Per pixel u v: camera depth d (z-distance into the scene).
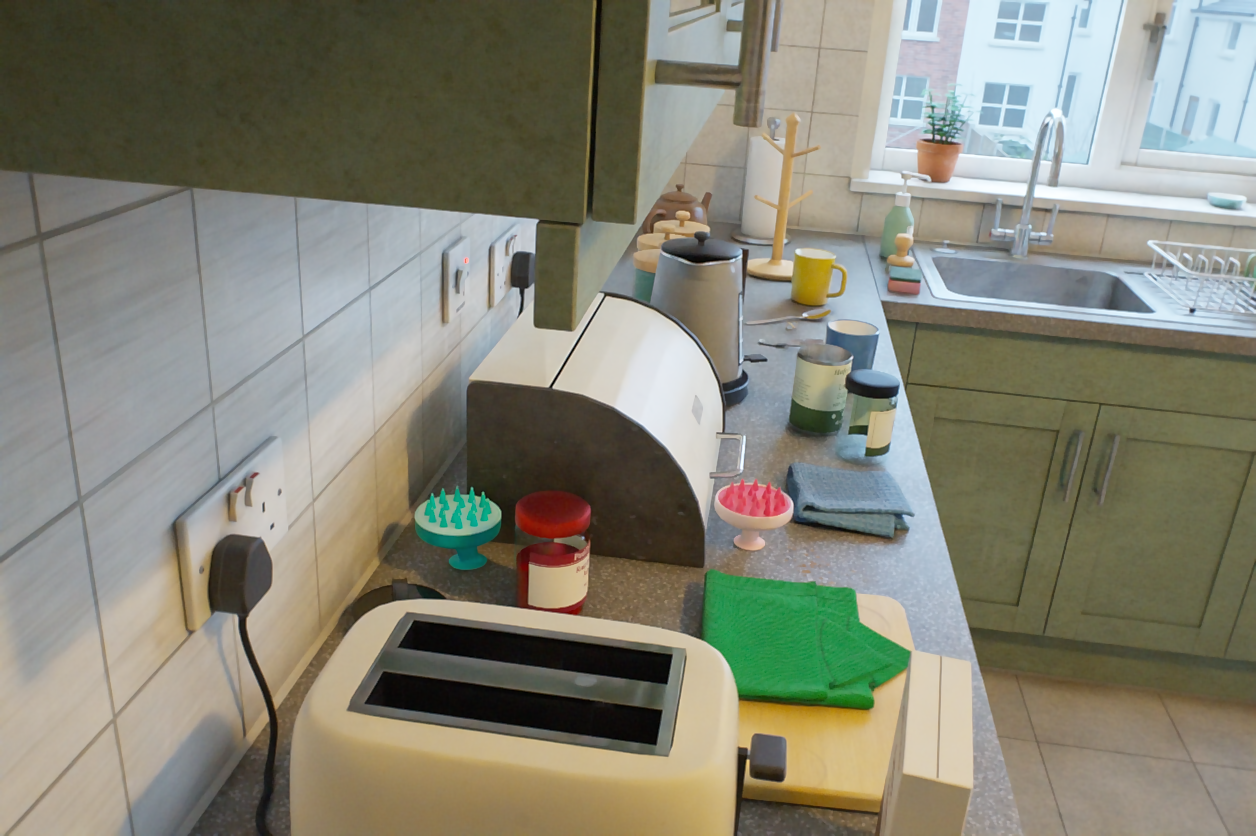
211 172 0.432
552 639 0.680
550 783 0.568
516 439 1.117
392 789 0.581
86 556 0.611
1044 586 2.405
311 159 0.424
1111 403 2.227
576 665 0.685
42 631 0.578
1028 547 2.383
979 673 1.000
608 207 0.416
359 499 1.047
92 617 0.623
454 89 0.406
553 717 0.633
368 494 1.071
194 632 0.747
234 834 0.761
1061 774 2.244
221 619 0.785
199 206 0.691
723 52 0.874
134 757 0.686
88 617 0.619
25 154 0.440
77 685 0.616
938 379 2.258
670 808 0.568
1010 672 2.566
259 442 0.816
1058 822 2.112
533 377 1.123
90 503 0.609
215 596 0.739
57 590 0.587
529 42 0.396
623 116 0.403
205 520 0.726
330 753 0.586
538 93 0.402
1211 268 2.420
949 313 2.167
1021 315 2.149
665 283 1.544
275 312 0.818
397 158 0.419
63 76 0.425
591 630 0.690
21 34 0.421
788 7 2.554
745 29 0.413
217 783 0.802
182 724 0.744
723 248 1.545
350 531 1.032
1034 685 2.530
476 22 0.396
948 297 2.209
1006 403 2.258
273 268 0.807
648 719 0.624
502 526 1.159
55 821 0.608
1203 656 2.483
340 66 0.409
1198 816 2.151
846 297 2.174
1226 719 2.453
